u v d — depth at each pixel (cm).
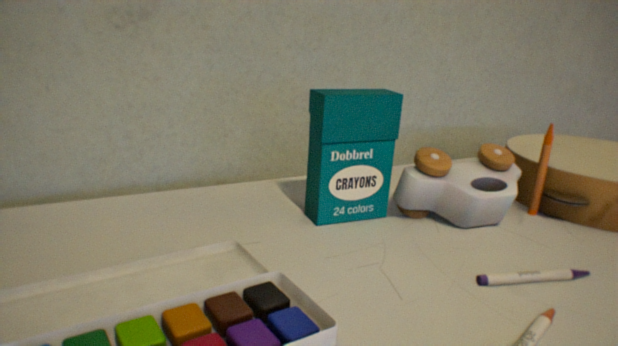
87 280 31.3
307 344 25.2
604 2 74.2
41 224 39.1
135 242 37.2
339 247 38.5
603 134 84.8
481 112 69.2
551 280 35.0
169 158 50.1
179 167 50.9
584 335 29.4
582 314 31.5
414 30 59.4
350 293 32.2
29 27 41.0
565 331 29.6
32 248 35.3
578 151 53.5
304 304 29.2
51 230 38.2
